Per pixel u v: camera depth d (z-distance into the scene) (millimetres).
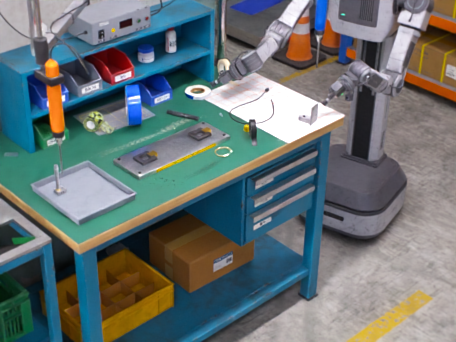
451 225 4130
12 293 2781
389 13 3482
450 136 4839
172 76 3480
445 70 5080
